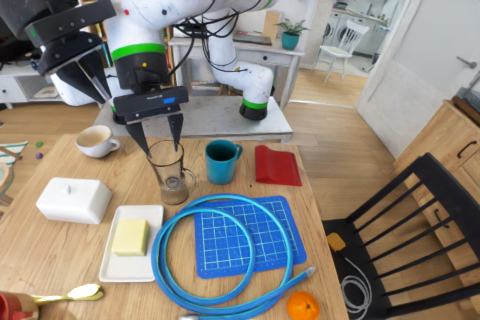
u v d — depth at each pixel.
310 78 3.016
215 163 0.462
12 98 1.734
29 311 0.253
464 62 1.093
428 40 1.409
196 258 0.391
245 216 0.468
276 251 0.416
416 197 1.313
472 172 0.926
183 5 0.259
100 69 0.304
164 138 0.635
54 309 0.291
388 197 1.497
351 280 0.633
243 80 0.896
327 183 1.546
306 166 1.657
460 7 1.091
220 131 0.928
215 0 0.297
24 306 0.251
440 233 1.095
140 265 0.365
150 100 0.316
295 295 0.330
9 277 0.308
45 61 0.229
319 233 0.455
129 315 0.309
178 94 0.334
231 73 0.907
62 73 0.256
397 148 1.808
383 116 1.998
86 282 0.334
